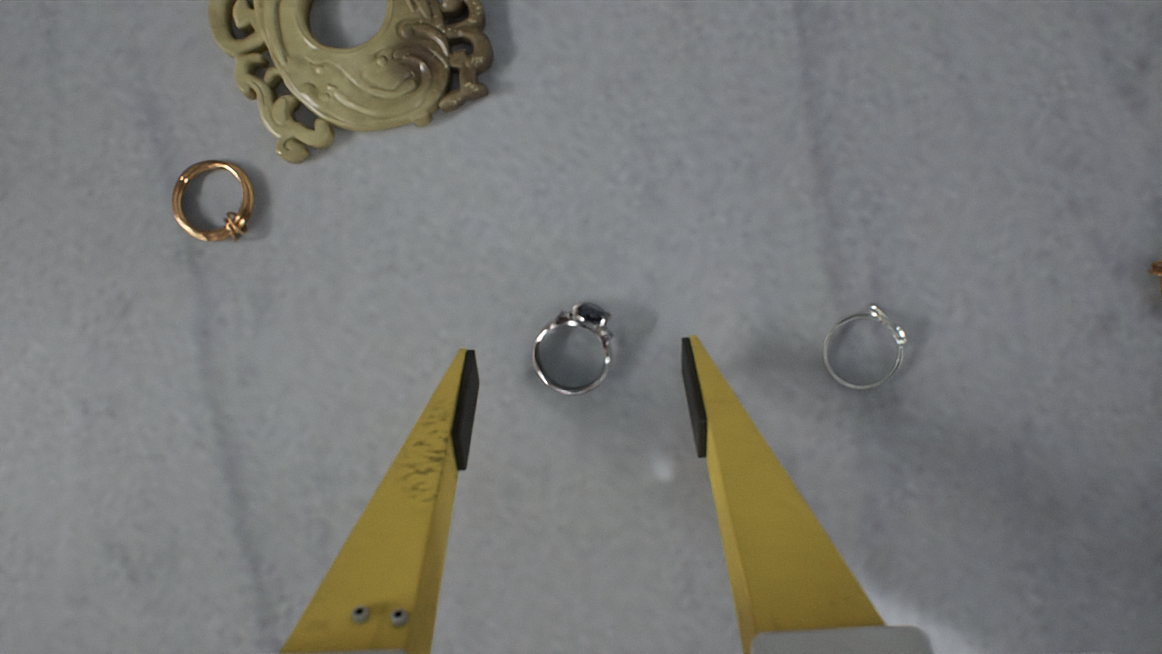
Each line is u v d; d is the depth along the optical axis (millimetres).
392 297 223
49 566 221
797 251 220
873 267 219
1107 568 212
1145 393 215
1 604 220
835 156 222
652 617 215
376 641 133
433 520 157
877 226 220
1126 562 212
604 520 217
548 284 222
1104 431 214
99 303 225
